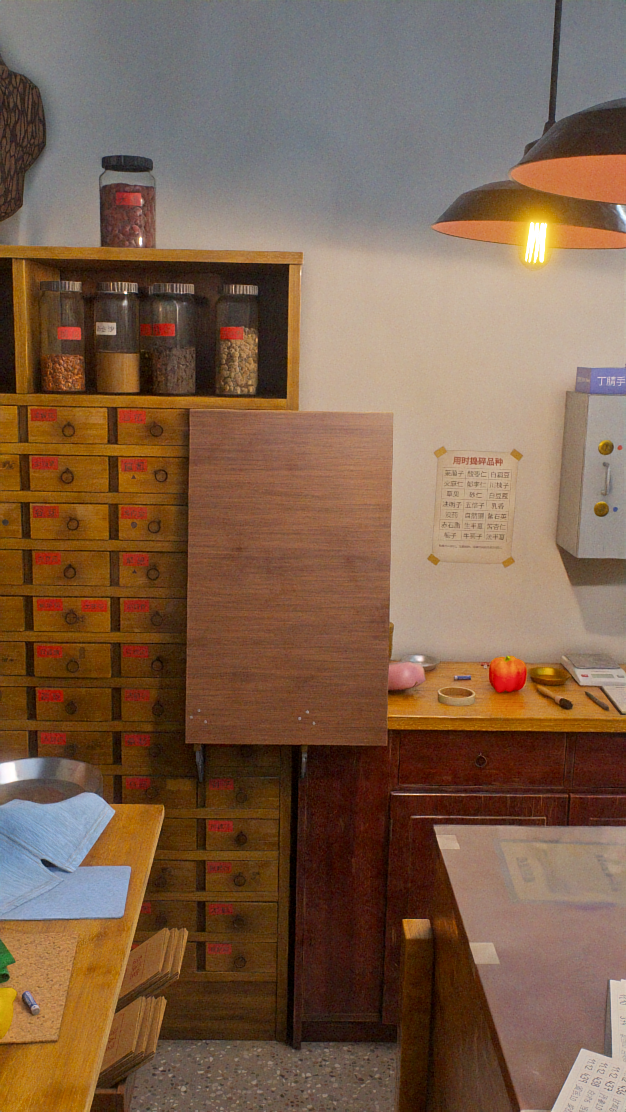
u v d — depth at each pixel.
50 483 2.438
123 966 1.512
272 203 2.709
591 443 2.621
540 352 2.794
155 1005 1.833
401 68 2.653
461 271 2.751
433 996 1.715
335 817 2.577
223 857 2.625
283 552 2.402
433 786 2.566
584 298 2.770
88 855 1.823
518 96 2.670
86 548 2.468
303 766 2.481
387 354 2.788
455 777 2.564
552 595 2.923
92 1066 1.297
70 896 1.682
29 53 2.630
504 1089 1.180
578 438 2.685
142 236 2.409
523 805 2.558
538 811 2.562
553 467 2.854
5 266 2.638
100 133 2.669
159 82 2.648
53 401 2.402
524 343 2.789
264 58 2.642
